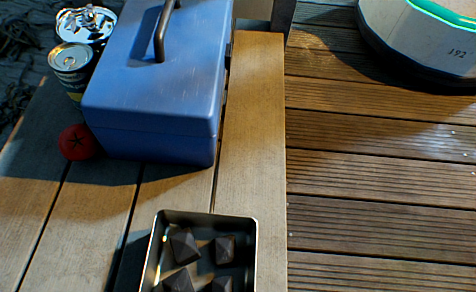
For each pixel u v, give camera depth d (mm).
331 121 960
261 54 722
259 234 494
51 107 602
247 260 467
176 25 527
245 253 474
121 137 479
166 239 478
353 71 1089
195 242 458
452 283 721
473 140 956
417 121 994
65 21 618
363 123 964
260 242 487
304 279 705
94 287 437
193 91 449
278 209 519
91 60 528
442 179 873
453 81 992
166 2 496
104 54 478
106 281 442
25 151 546
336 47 1153
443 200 837
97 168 537
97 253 462
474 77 977
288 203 804
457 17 856
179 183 533
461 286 719
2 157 537
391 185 852
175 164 549
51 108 601
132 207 516
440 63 964
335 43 1165
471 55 912
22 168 528
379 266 731
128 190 519
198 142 474
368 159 894
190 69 472
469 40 881
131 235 480
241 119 615
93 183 522
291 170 858
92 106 424
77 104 586
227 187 534
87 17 582
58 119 588
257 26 777
